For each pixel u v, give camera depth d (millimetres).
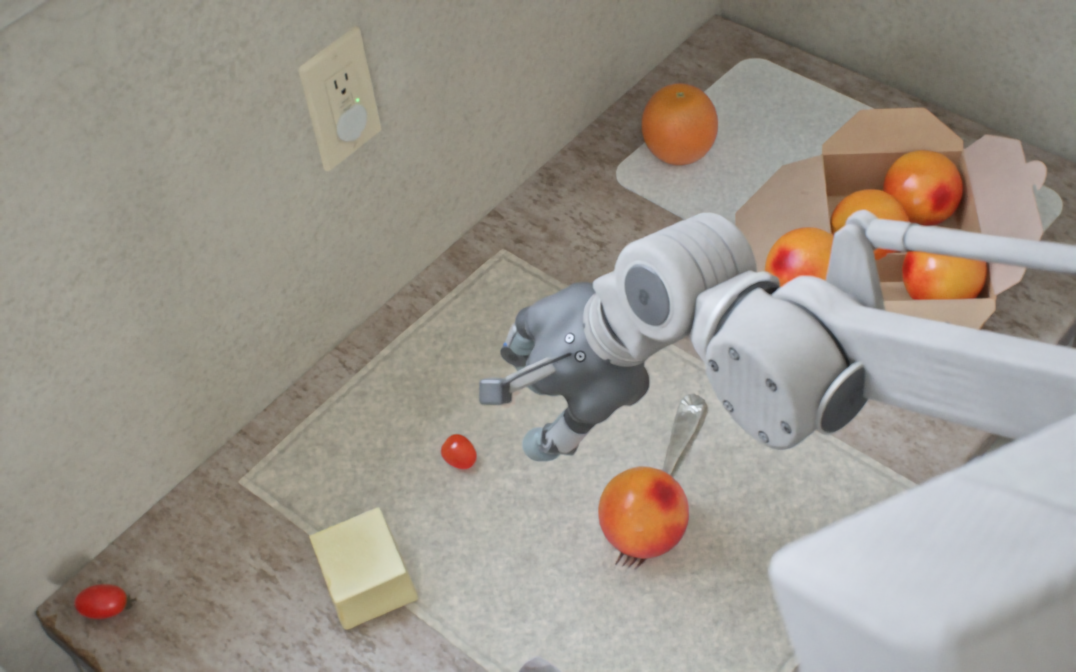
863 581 459
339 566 1186
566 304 1059
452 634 1187
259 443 1338
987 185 1386
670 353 1367
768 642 1159
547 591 1206
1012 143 1384
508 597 1206
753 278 917
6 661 1240
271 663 1185
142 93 1080
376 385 1370
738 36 1681
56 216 1067
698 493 1259
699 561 1214
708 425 1308
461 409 1343
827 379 872
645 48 1623
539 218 1506
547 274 1449
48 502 1194
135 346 1193
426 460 1307
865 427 1295
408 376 1375
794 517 1235
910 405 859
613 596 1198
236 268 1248
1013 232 1327
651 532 1169
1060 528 445
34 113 1011
